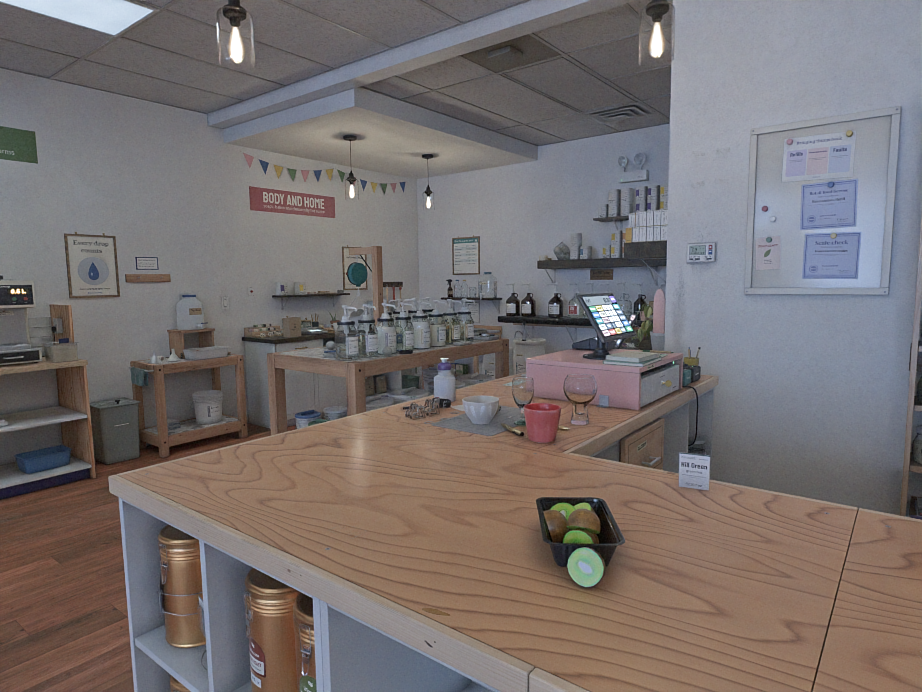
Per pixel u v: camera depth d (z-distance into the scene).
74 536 3.373
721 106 2.780
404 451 1.582
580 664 0.701
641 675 0.681
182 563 1.386
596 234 6.333
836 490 2.640
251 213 5.931
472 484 1.321
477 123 5.677
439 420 1.925
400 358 4.035
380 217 7.346
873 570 0.915
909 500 2.478
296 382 5.835
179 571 1.387
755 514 1.135
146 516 1.457
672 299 3.009
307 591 0.945
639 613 0.806
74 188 4.683
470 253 7.388
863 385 2.539
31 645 2.359
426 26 3.672
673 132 2.927
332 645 0.953
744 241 2.775
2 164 4.310
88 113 4.731
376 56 4.105
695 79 2.840
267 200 6.061
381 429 1.819
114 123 4.886
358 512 1.170
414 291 7.922
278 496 1.263
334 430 1.814
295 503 1.222
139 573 1.452
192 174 5.431
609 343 2.484
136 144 5.032
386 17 3.539
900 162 2.389
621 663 0.702
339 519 1.137
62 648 2.337
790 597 0.841
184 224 5.399
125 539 1.421
